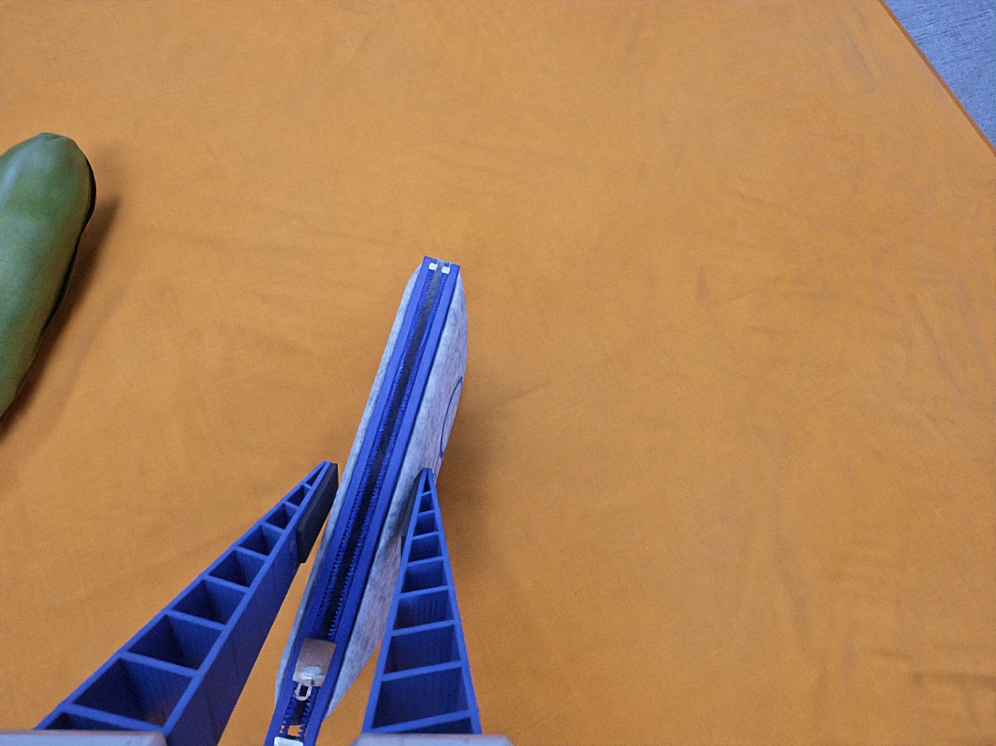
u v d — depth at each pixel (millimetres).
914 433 245
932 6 329
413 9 275
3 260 180
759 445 233
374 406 147
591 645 202
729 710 202
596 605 206
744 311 251
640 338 240
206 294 220
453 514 209
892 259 270
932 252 275
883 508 233
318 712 123
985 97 313
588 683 199
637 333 241
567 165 261
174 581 190
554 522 213
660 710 199
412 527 127
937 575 228
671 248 255
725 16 302
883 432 243
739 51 296
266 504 201
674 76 285
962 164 294
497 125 262
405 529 129
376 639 146
